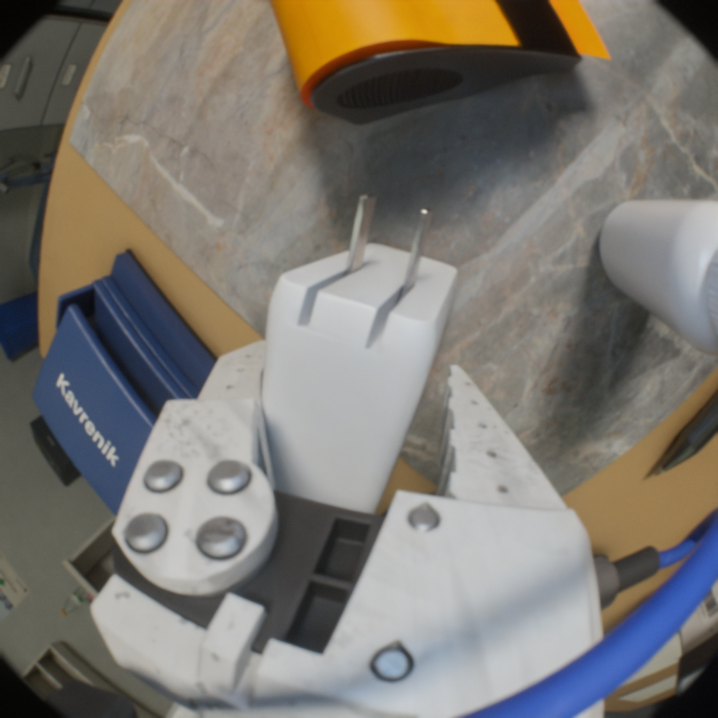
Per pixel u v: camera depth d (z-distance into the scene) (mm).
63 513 1298
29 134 917
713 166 57
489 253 106
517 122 84
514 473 57
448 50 53
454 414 76
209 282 149
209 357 162
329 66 59
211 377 86
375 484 74
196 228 140
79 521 1345
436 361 128
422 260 106
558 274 100
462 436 68
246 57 99
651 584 134
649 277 54
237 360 97
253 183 122
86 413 139
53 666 593
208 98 111
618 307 96
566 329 106
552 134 82
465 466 59
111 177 145
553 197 91
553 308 105
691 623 76
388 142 101
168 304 161
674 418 100
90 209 162
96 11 438
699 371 88
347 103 78
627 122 68
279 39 92
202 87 109
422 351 58
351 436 69
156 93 116
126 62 111
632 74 58
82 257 182
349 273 76
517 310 110
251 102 108
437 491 74
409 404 64
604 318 99
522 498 51
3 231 1171
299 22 54
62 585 1017
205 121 116
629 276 67
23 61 355
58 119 712
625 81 61
